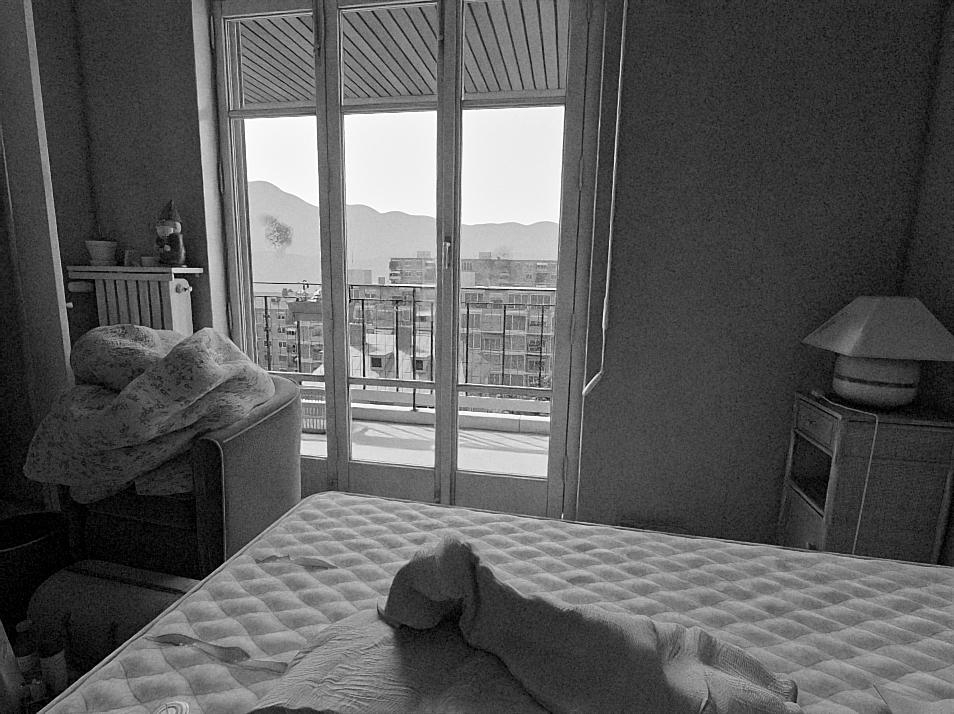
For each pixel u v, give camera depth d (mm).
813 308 1819
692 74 1766
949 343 1398
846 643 901
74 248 2226
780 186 1773
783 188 1773
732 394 1922
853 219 1748
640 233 1887
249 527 1694
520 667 563
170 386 1504
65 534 1596
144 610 1373
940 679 822
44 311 1891
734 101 1756
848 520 1525
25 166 1805
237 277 2366
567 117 1975
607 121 1843
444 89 2026
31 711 1213
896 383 1464
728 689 528
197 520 1588
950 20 1575
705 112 1778
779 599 1021
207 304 2280
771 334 1860
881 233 1739
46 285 1840
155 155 2205
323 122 2159
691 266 1873
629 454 2035
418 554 679
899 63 1647
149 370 1537
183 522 1606
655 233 1877
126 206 2274
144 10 2102
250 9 2137
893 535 1508
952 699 707
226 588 1013
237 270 2363
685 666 587
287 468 1878
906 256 1737
